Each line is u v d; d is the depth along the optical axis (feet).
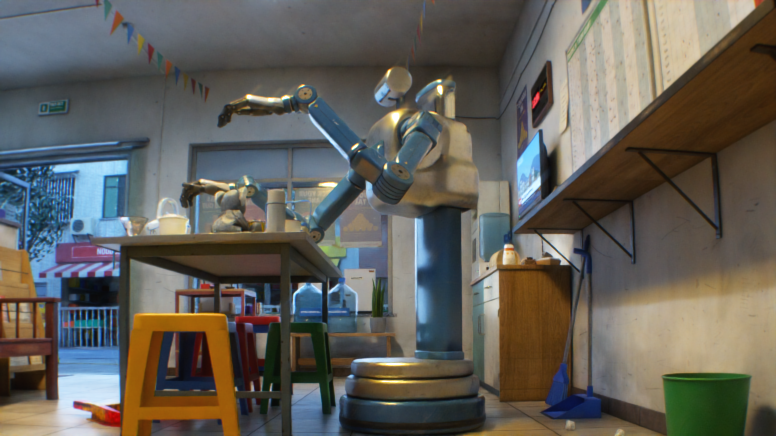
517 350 11.767
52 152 19.057
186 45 17.272
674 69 6.837
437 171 8.345
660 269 7.698
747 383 4.987
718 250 6.163
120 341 7.261
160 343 6.539
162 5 14.770
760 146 5.234
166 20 15.610
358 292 19.553
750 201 5.481
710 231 6.326
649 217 8.009
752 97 4.482
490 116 19.575
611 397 9.594
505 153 18.806
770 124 5.033
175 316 5.741
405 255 19.412
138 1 14.415
